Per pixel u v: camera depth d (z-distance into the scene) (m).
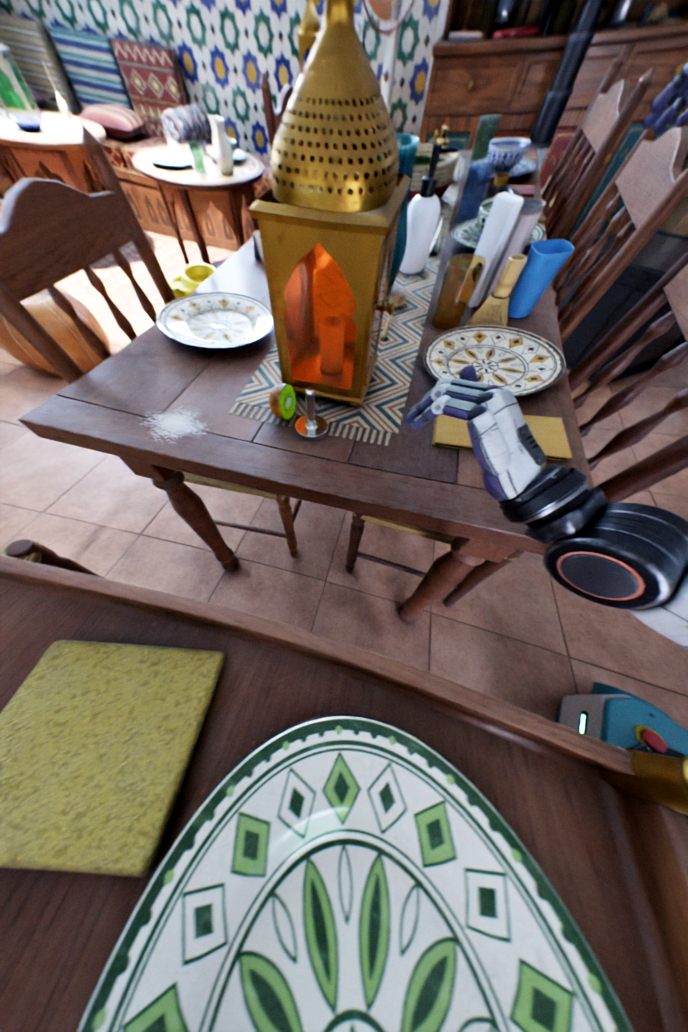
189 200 2.045
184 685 0.220
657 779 0.180
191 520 0.795
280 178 0.350
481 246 0.671
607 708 0.736
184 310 0.674
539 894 0.172
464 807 0.186
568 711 0.820
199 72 2.733
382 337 0.648
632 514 0.265
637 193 0.793
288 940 0.171
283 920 0.174
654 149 0.802
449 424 0.491
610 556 0.247
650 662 0.995
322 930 0.173
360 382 0.482
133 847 0.182
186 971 0.162
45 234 0.582
